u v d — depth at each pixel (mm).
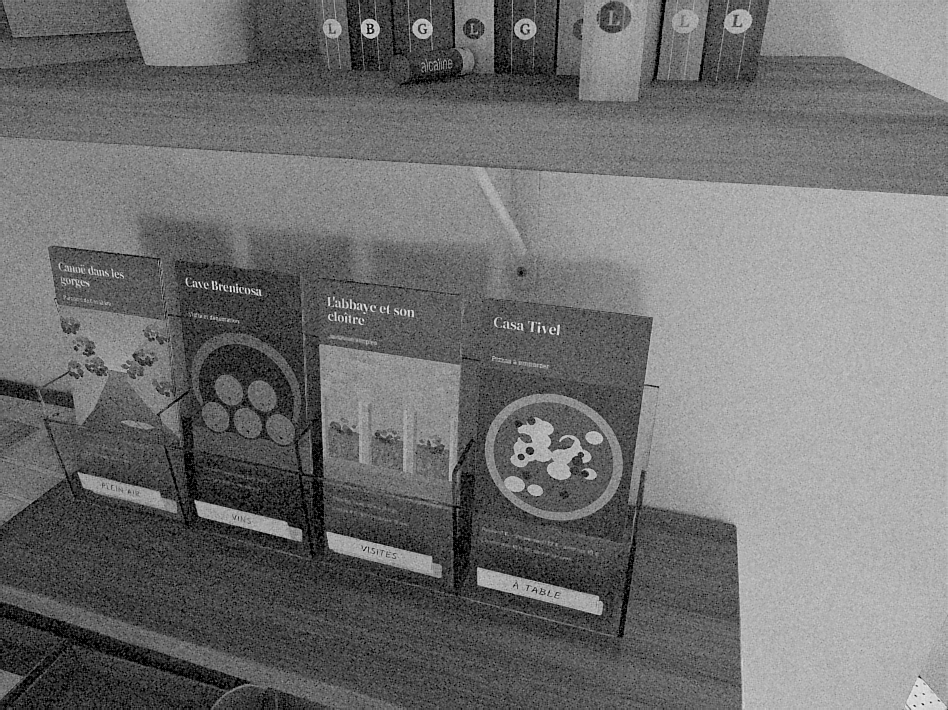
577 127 210
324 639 431
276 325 447
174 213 558
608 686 400
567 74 285
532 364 398
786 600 544
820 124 189
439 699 394
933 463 454
